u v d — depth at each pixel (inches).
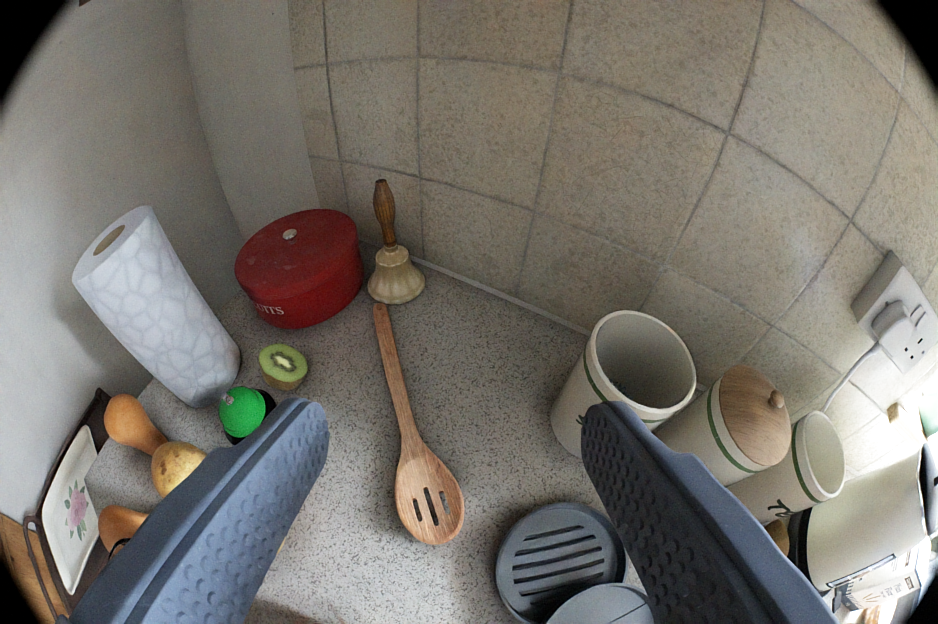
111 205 14.96
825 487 6.45
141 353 7.98
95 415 15.84
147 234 6.81
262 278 12.99
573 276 14.09
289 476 2.68
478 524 10.12
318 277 13.41
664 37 5.59
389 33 9.20
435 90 10.64
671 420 11.35
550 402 13.41
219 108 17.48
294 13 9.21
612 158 9.55
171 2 7.64
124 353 21.21
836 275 6.53
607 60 7.12
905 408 5.24
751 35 3.82
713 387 8.92
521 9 6.90
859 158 3.60
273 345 12.59
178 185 21.48
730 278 9.82
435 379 13.84
